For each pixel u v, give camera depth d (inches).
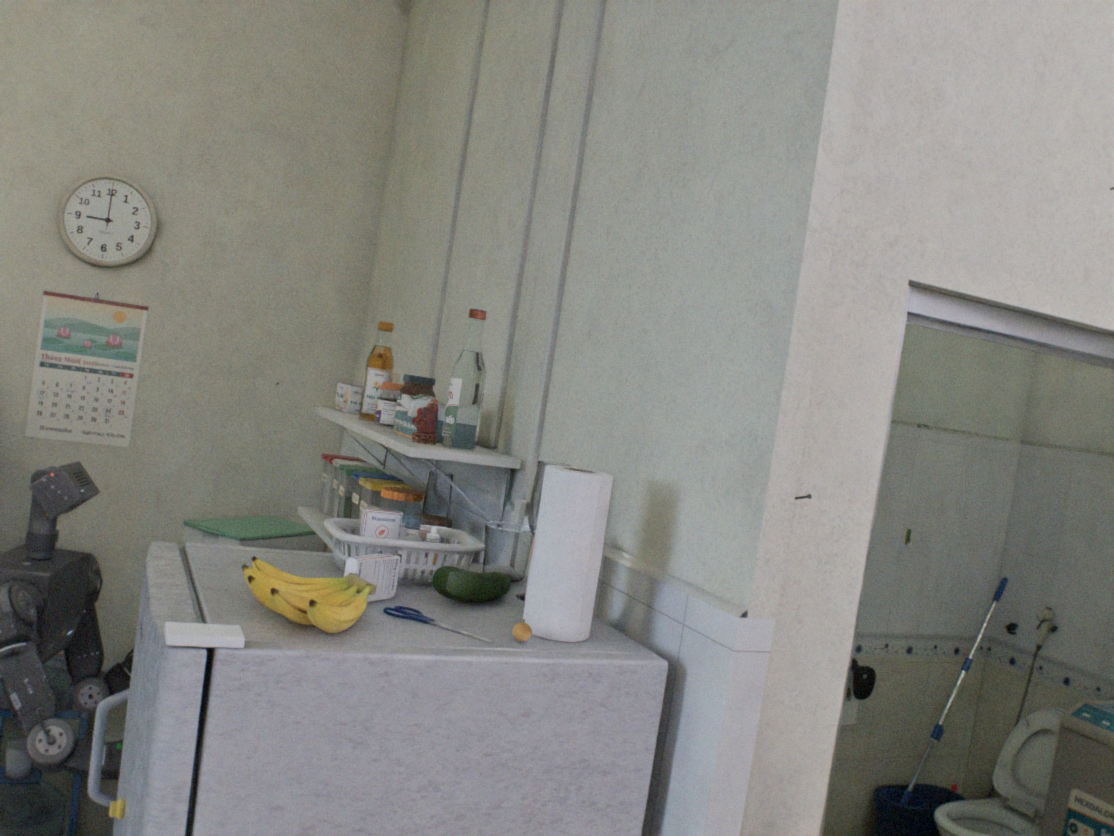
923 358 174.21
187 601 49.00
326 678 44.11
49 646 86.89
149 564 55.44
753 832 50.69
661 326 60.34
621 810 50.81
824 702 51.81
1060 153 55.51
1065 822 139.55
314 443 132.98
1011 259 54.58
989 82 52.95
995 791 179.71
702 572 53.03
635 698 50.57
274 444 130.89
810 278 48.81
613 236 67.84
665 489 57.56
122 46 119.48
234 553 61.49
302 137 129.03
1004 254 54.34
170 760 41.68
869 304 50.81
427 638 48.80
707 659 50.73
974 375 179.44
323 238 131.22
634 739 50.75
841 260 49.88
